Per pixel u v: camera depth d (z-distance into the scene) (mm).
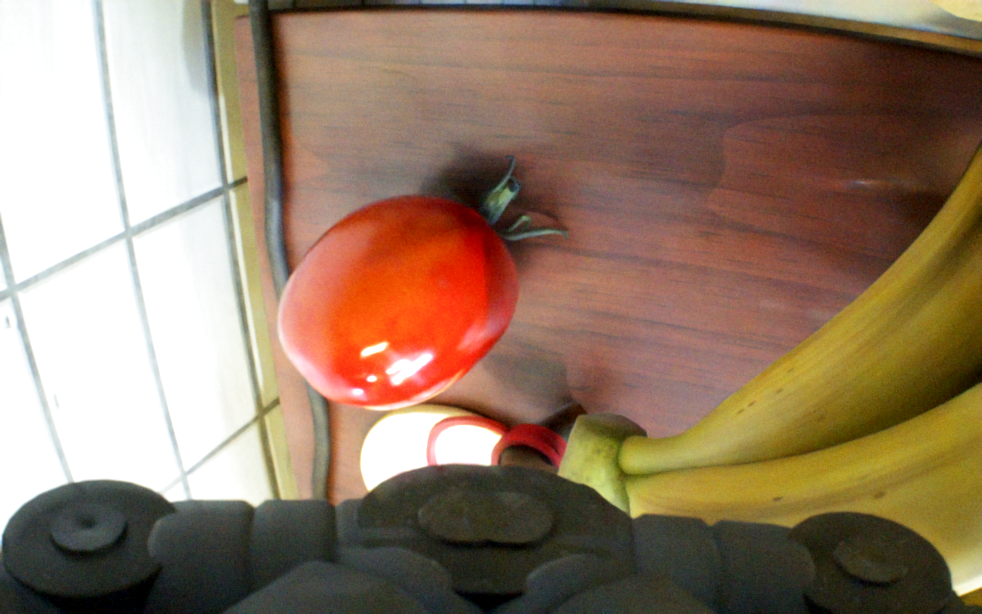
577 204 225
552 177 225
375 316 196
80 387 242
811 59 181
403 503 65
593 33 202
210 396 304
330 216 264
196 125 272
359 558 58
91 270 240
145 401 271
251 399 328
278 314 215
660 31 195
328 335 198
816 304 206
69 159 223
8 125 199
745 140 197
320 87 245
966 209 126
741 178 201
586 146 216
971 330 120
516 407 262
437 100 230
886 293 131
